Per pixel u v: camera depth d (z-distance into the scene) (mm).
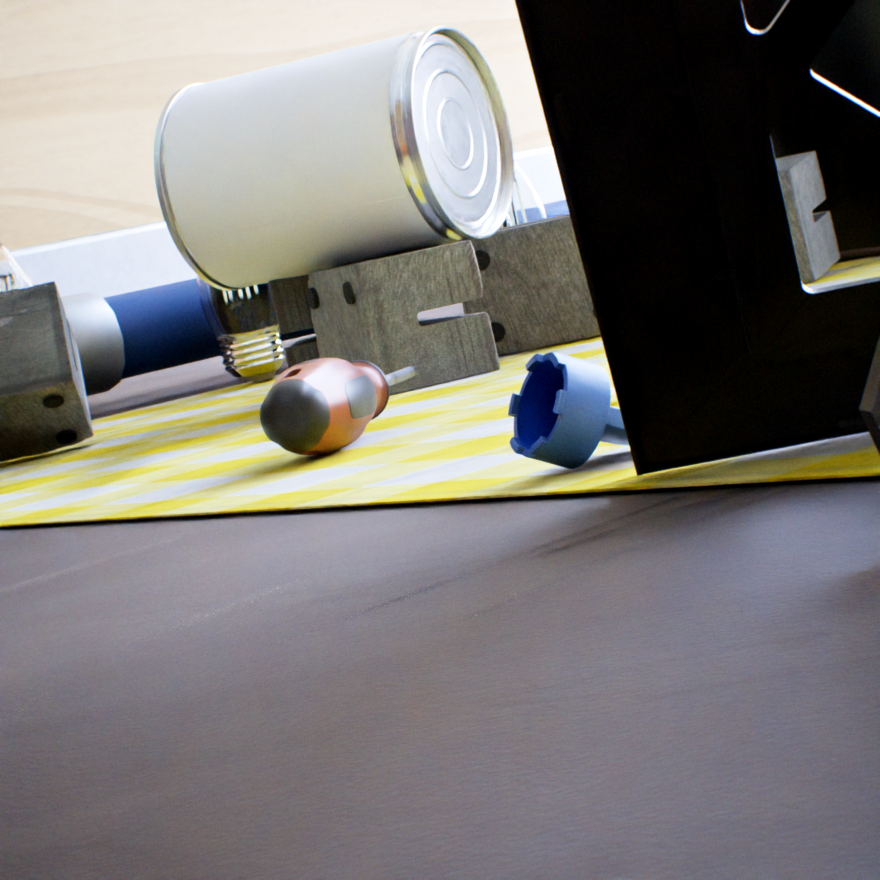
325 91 908
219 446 814
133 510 647
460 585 405
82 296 1226
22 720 363
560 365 514
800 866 207
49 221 1966
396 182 895
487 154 944
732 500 438
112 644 421
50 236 1965
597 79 446
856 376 471
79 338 1205
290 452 728
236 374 1220
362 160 897
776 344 464
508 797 252
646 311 467
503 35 2244
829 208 1141
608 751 263
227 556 514
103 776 308
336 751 293
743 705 272
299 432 662
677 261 462
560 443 512
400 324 886
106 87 2002
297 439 664
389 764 280
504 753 273
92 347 1208
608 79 446
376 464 632
